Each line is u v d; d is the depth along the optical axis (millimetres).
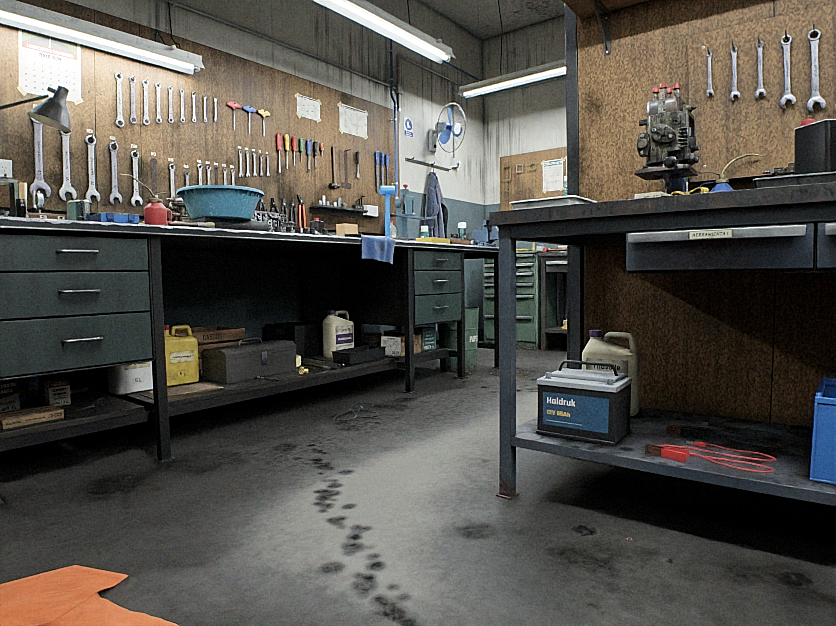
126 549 1338
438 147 5028
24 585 1153
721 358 1795
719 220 1238
